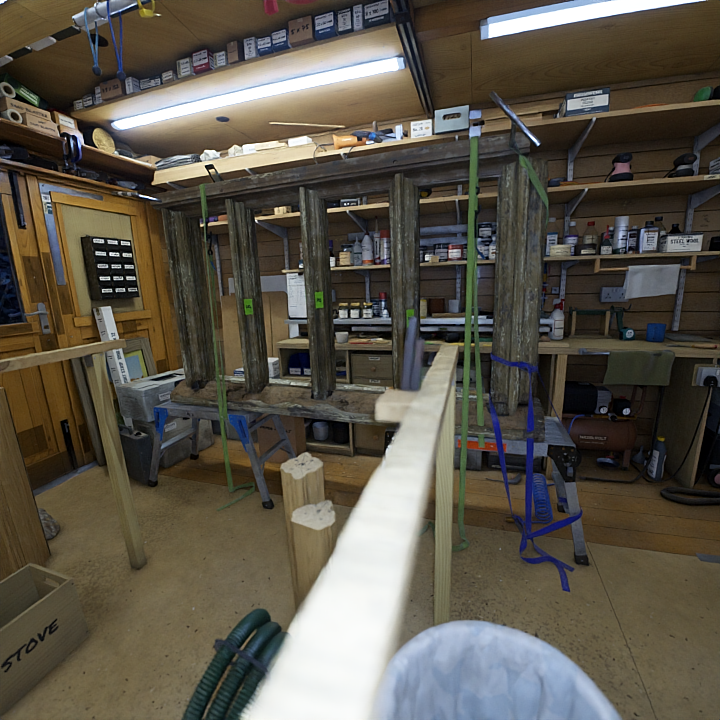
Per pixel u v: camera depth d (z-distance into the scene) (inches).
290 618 47.52
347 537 9.83
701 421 67.47
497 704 26.60
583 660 40.22
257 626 34.02
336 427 98.40
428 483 14.02
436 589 39.69
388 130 77.17
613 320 84.78
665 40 61.80
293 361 98.18
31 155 73.73
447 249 87.60
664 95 72.59
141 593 51.93
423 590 51.27
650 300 81.58
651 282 69.62
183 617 47.92
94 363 49.11
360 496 75.16
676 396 76.51
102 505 74.26
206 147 101.78
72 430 88.04
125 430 85.01
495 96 38.34
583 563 54.23
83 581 54.18
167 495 77.56
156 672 40.62
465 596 49.93
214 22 58.76
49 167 80.72
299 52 60.27
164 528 66.62
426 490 13.43
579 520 53.74
